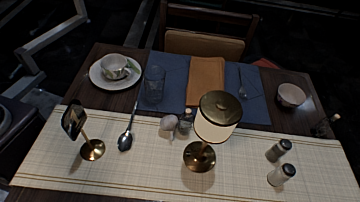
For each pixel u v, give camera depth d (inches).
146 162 21.12
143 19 89.87
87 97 25.14
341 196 21.52
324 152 24.57
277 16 107.21
